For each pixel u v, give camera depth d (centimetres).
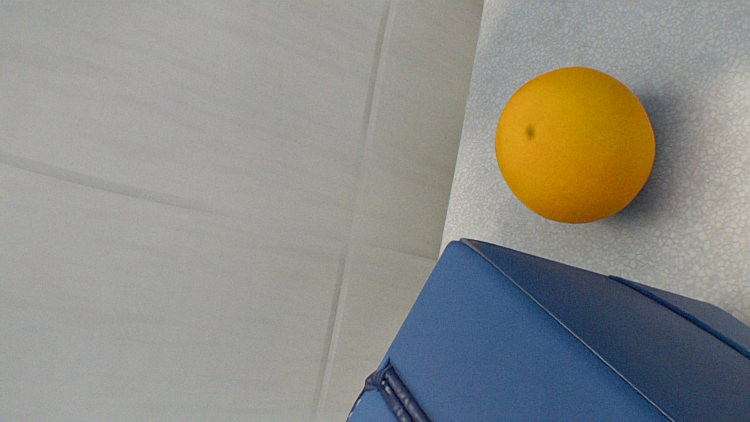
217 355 40.2
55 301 32.8
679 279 21.1
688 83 22.3
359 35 46.7
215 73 38.9
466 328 9.8
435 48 52.4
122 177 35.3
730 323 15.0
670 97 22.8
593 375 7.8
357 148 47.2
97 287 34.6
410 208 51.4
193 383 39.0
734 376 9.1
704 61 21.8
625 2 25.4
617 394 7.5
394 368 11.3
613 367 7.8
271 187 42.4
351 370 48.2
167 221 37.5
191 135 38.1
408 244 51.6
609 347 8.3
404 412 10.7
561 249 25.8
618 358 8.1
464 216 31.0
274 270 43.0
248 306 41.7
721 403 7.8
